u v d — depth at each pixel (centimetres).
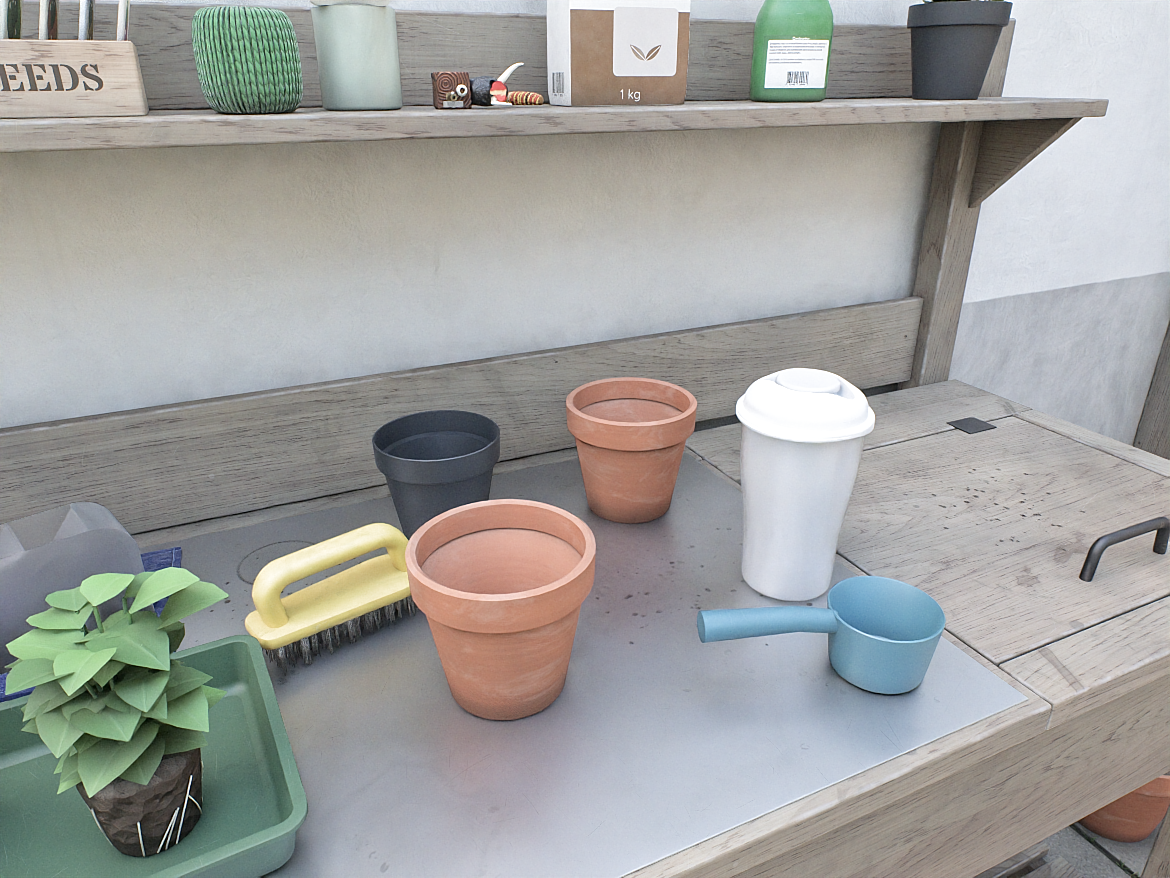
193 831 49.9
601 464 81.8
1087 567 74.9
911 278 122.8
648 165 97.5
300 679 63.1
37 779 53.7
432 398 91.9
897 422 109.8
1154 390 160.5
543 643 55.8
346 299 87.9
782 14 83.1
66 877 47.1
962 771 65.4
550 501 89.6
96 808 45.9
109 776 42.9
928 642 58.8
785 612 60.7
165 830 47.8
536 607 52.9
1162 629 68.5
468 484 76.9
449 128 65.5
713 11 93.9
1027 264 132.9
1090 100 95.6
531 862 48.3
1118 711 74.0
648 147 96.6
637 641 67.3
